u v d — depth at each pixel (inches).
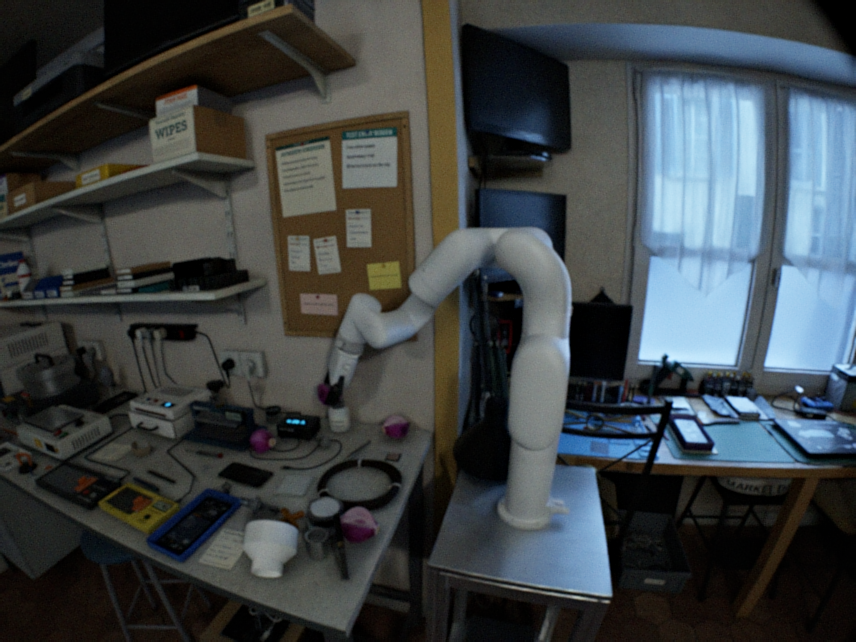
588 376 61.11
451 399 43.12
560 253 58.27
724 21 32.54
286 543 25.46
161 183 44.59
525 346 24.92
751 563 44.70
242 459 40.96
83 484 34.29
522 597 25.71
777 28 29.84
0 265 57.63
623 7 36.73
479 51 41.58
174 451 42.72
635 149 52.26
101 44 44.27
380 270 41.42
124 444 44.26
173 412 44.11
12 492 50.13
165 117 34.57
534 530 30.08
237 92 39.90
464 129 44.98
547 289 24.84
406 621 48.92
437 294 30.57
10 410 47.80
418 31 32.88
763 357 52.80
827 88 36.12
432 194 37.15
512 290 52.06
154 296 41.14
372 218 40.00
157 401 46.45
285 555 25.50
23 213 46.42
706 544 51.86
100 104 34.78
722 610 46.30
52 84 33.90
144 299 41.85
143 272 44.55
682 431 46.00
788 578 47.07
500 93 44.77
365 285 42.54
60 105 34.13
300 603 23.67
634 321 59.45
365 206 39.84
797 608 41.21
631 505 41.07
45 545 54.75
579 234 59.38
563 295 25.07
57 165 54.42
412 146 36.79
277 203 42.99
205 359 54.51
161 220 49.88
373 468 38.53
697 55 41.69
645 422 51.62
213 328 52.23
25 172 54.38
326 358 47.54
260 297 48.08
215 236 47.64
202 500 33.57
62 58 47.79
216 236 47.59
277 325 48.48
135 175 37.18
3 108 42.73
